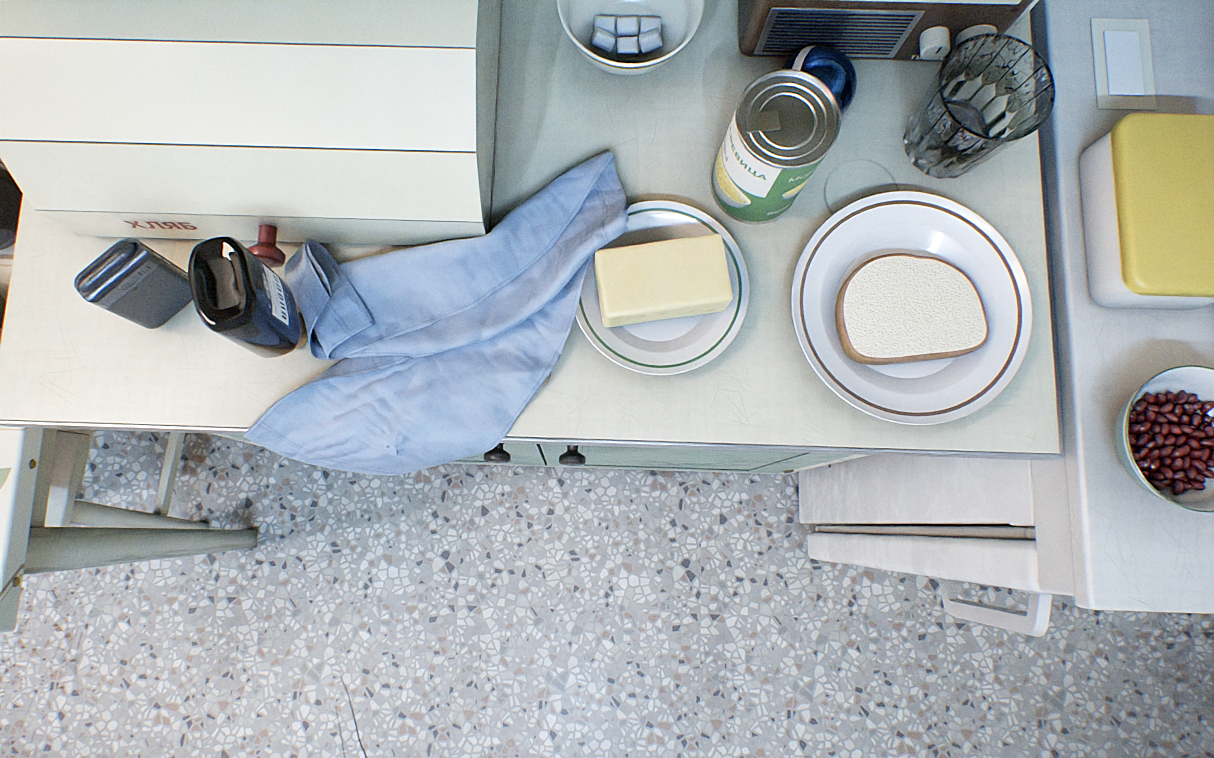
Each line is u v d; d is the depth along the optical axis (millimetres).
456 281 644
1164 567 634
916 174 679
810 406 648
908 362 642
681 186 680
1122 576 633
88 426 653
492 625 1455
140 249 575
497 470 1501
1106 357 662
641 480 1495
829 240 653
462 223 608
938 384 639
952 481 868
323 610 1463
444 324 649
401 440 645
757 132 574
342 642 1453
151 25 543
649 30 684
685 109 691
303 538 1485
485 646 1449
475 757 1418
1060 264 682
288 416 642
